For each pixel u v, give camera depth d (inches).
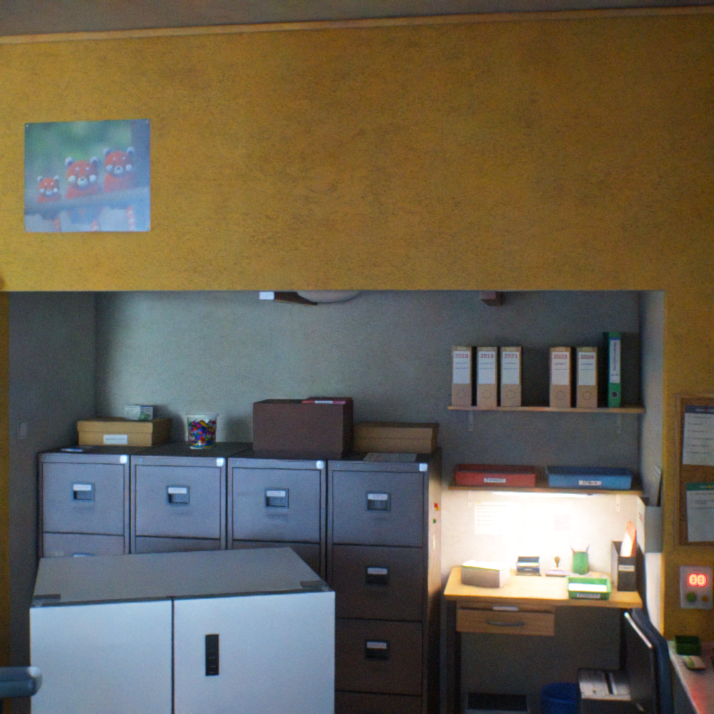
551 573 181.59
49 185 161.48
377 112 152.96
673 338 146.58
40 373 178.16
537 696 188.15
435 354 190.25
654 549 150.15
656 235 146.75
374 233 153.30
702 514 145.84
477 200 150.78
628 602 164.36
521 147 149.63
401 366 191.30
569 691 180.15
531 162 149.44
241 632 126.06
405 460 167.88
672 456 146.84
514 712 172.88
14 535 169.36
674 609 147.10
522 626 167.22
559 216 148.91
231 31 155.82
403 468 165.78
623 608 182.48
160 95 158.35
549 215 149.14
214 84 156.94
